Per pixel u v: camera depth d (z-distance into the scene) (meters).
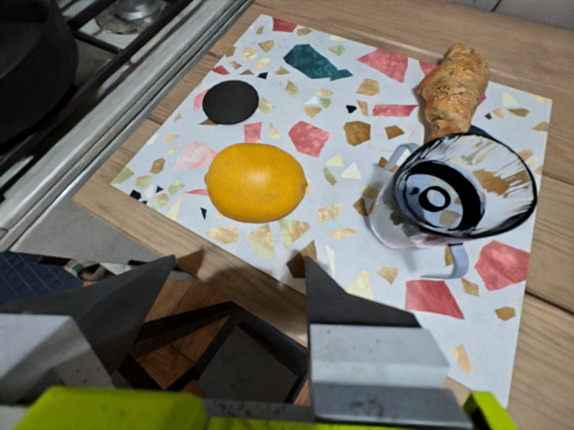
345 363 0.059
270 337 0.776
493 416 0.054
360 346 0.062
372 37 0.318
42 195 0.240
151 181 0.241
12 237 0.232
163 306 1.029
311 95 0.278
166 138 0.261
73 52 0.243
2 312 0.081
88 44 0.324
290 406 0.062
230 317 0.818
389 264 0.201
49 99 0.223
